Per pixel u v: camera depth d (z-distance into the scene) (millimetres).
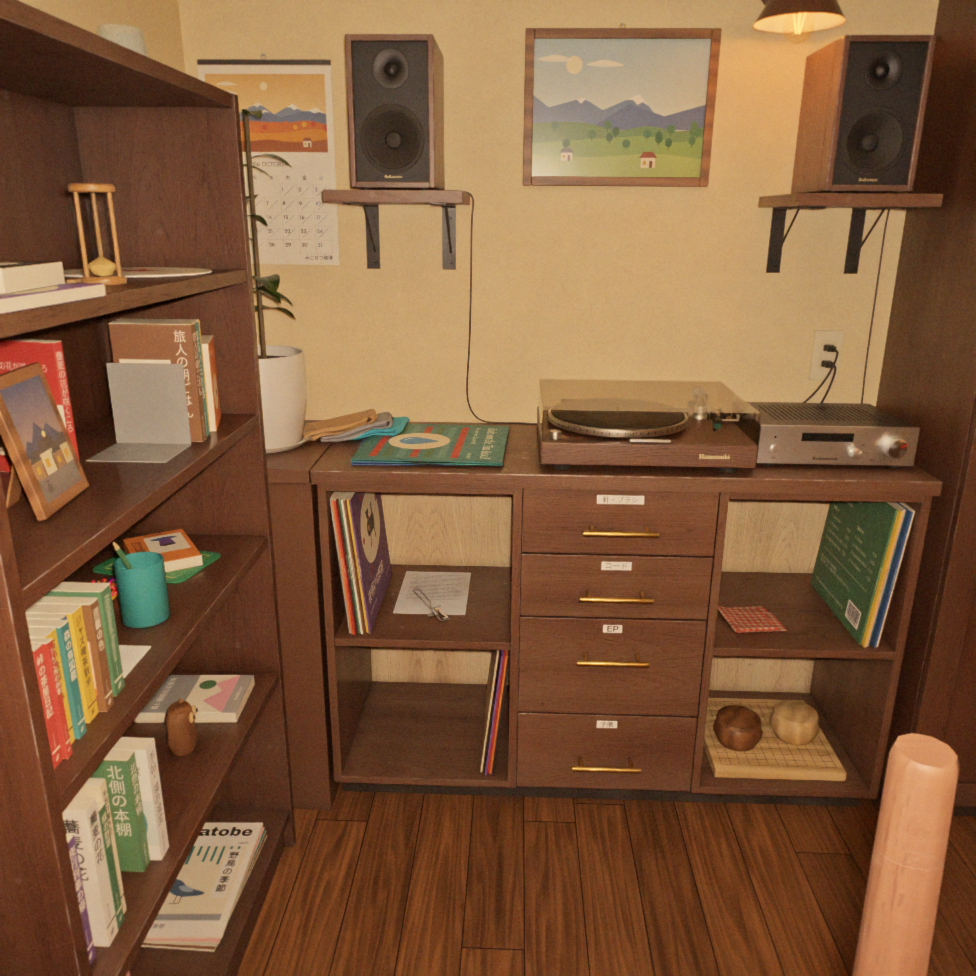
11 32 807
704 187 1870
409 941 1577
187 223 1411
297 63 1816
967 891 1706
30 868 866
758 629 1820
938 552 1696
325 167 1880
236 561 1463
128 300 1001
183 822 1258
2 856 862
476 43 1796
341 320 1991
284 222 1919
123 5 1546
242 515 1573
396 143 1638
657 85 1798
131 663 1123
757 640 1789
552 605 1740
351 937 1585
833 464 1692
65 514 997
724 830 1871
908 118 1578
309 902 1665
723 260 1917
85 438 1337
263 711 1705
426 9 1779
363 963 1530
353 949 1559
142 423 1293
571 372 2010
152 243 1423
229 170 1382
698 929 1609
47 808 842
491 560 2155
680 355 1988
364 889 1698
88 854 998
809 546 2112
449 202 1634
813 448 1682
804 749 1962
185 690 1568
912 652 1799
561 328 1978
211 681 1599
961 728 1782
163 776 1361
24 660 796
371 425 1861
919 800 299
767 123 1824
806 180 1718
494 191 1888
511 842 1830
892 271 1911
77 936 904
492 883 1717
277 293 1677
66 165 1344
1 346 1095
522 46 1795
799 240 1897
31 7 792
